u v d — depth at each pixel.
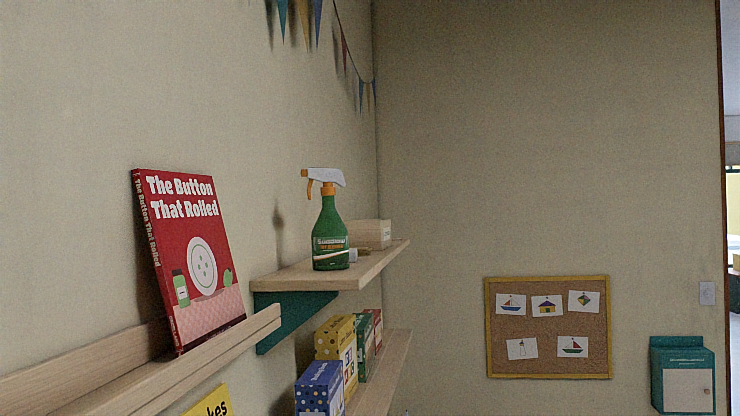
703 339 2.703
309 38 1.608
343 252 1.198
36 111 0.538
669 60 2.701
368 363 1.611
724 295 2.683
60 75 0.573
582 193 2.775
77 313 0.586
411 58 2.889
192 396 0.832
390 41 2.904
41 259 0.538
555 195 2.795
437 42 2.868
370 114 2.763
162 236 0.708
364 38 2.655
